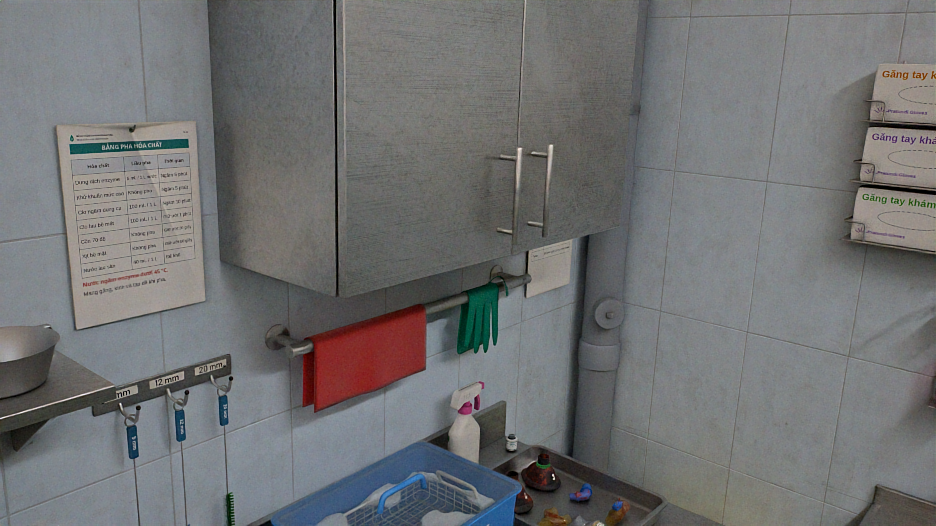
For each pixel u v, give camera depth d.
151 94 1.151
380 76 1.069
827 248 1.856
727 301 2.043
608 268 2.122
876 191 1.692
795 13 1.814
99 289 1.136
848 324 1.854
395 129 1.110
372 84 1.060
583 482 1.818
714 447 2.139
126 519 1.251
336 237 1.088
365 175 1.081
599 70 1.504
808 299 1.906
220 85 1.205
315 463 1.554
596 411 2.229
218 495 1.383
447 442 1.854
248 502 1.439
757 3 1.865
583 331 2.210
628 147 2.045
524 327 2.054
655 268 2.164
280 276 1.187
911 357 1.777
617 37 1.532
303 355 1.394
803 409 1.960
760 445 2.051
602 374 2.201
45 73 1.033
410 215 1.167
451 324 1.810
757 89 1.900
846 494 1.926
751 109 1.917
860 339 1.843
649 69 2.075
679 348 2.158
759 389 2.027
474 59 1.214
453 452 1.780
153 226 1.183
